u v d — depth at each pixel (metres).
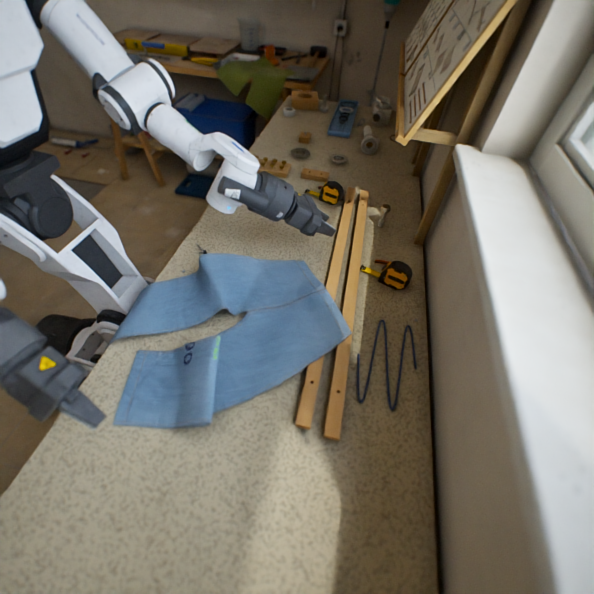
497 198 0.529
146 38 2.057
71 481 0.491
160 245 1.999
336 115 1.473
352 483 0.510
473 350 0.499
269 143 1.259
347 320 0.694
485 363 0.456
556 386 0.311
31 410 0.458
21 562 0.428
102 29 0.620
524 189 0.553
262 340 0.663
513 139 0.608
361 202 0.989
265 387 0.600
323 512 0.483
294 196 0.720
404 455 0.541
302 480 0.509
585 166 0.475
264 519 0.473
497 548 0.350
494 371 0.428
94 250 0.813
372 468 0.526
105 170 2.531
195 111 2.361
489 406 0.423
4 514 0.460
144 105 0.648
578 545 0.229
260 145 1.244
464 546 0.412
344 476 0.516
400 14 1.864
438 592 0.452
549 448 0.273
